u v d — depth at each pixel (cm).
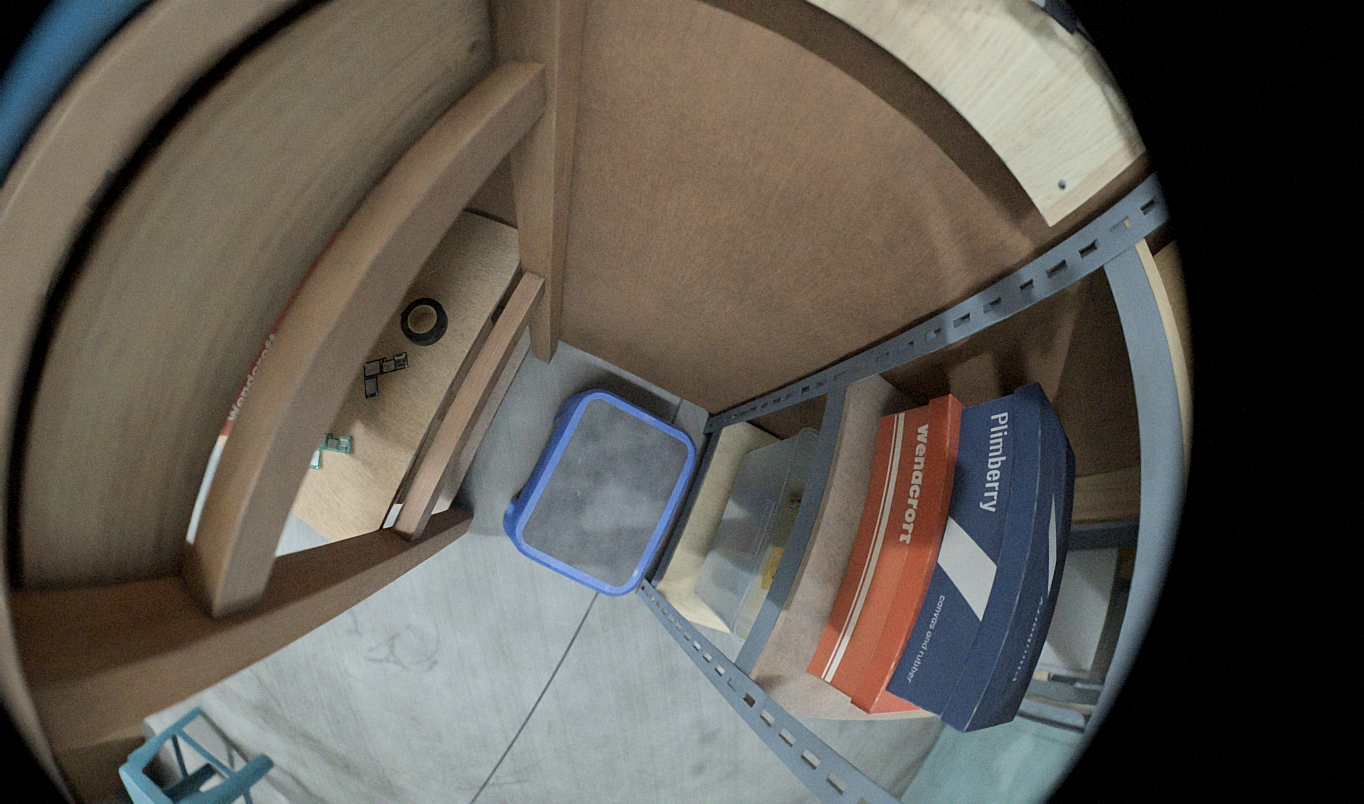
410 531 39.3
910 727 55.7
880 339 32.2
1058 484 11.0
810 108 17.1
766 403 59.4
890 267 24.0
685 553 65.0
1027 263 12.1
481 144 17.9
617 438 57.9
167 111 21.6
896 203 18.7
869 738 57.2
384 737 60.1
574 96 23.6
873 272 25.8
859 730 58.7
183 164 6.8
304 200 13.4
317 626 20.4
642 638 69.5
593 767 60.3
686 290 45.2
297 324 13.9
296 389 13.4
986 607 11.7
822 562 30.2
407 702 63.4
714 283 41.1
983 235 14.4
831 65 13.3
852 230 23.8
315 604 19.3
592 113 26.9
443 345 43.4
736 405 70.0
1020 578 9.7
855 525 31.1
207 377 12.0
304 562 21.6
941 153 12.7
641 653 68.6
